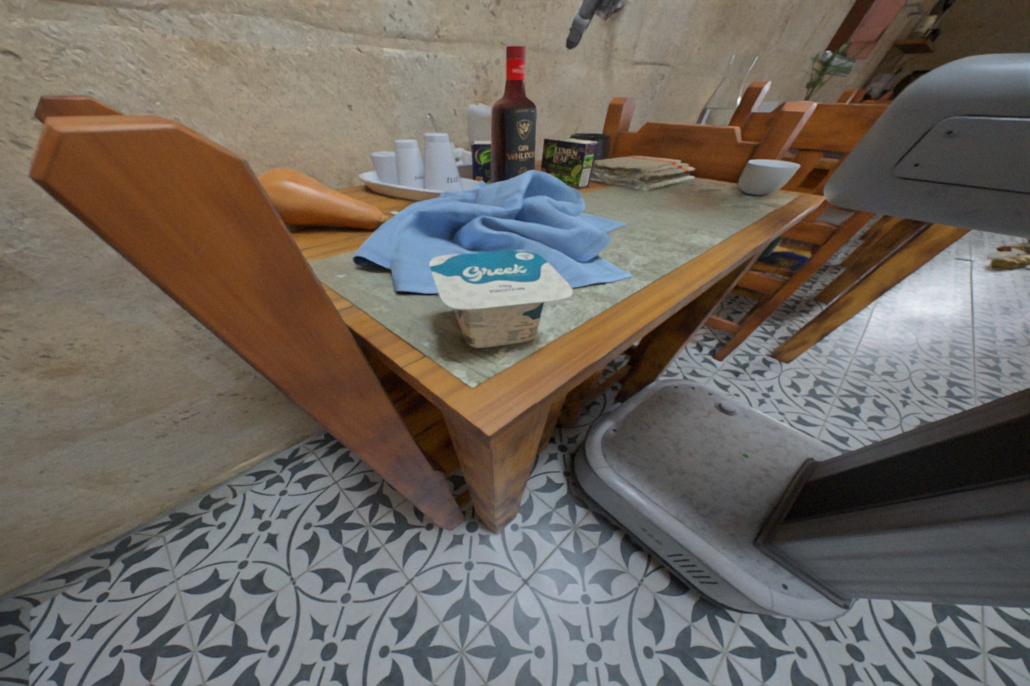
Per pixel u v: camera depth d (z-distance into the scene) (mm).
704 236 337
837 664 560
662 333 742
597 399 1033
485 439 147
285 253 123
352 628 588
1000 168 143
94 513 573
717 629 594
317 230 337
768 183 449
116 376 463
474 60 506
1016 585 290
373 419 234
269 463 772
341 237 322
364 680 536
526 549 693
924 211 167
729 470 615
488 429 143
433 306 221
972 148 145
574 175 484
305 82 395
